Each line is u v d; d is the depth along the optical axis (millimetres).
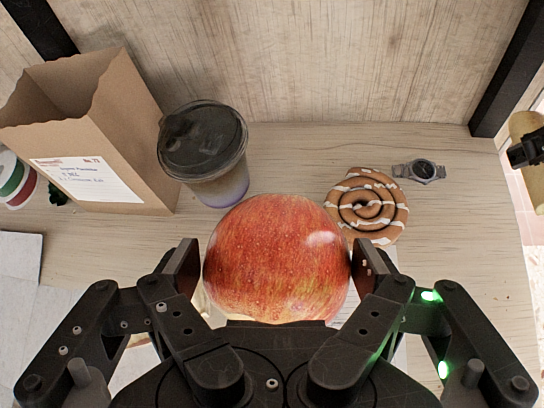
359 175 365
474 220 356
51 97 345
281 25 317
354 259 152
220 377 63
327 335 88
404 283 109
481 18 270
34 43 302
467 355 78
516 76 298
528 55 269
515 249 331
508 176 1318
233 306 139
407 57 335
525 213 1226
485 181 377
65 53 322
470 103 383
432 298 107
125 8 298
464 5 262
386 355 93
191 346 75
